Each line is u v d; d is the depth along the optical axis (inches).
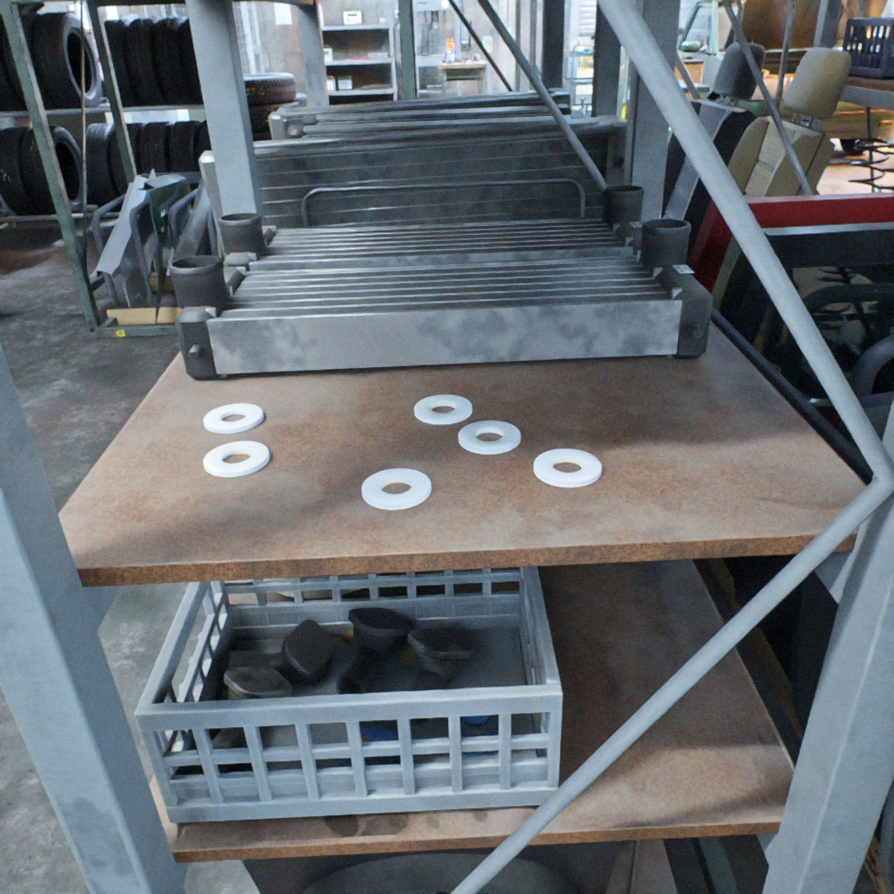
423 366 33.08
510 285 34.24
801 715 47.89
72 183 237.52
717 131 109.53
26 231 234.40
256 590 34.91
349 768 27.48
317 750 26.75
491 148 47.39
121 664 72.09
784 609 66.60
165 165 214.77
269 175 47.93
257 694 30.59
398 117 64.46
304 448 27.01
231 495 24.45
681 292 31.38
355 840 27.60
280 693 30.97
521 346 32.04
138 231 148.79
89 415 119.52
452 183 48.27
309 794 27.63
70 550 22.13
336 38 428.06
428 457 26.16
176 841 27.81
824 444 26.02
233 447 26.79
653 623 36.90
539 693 25.61
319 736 31.16
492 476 24.93
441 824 28.04
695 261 66.50
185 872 29.32
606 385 30.75
